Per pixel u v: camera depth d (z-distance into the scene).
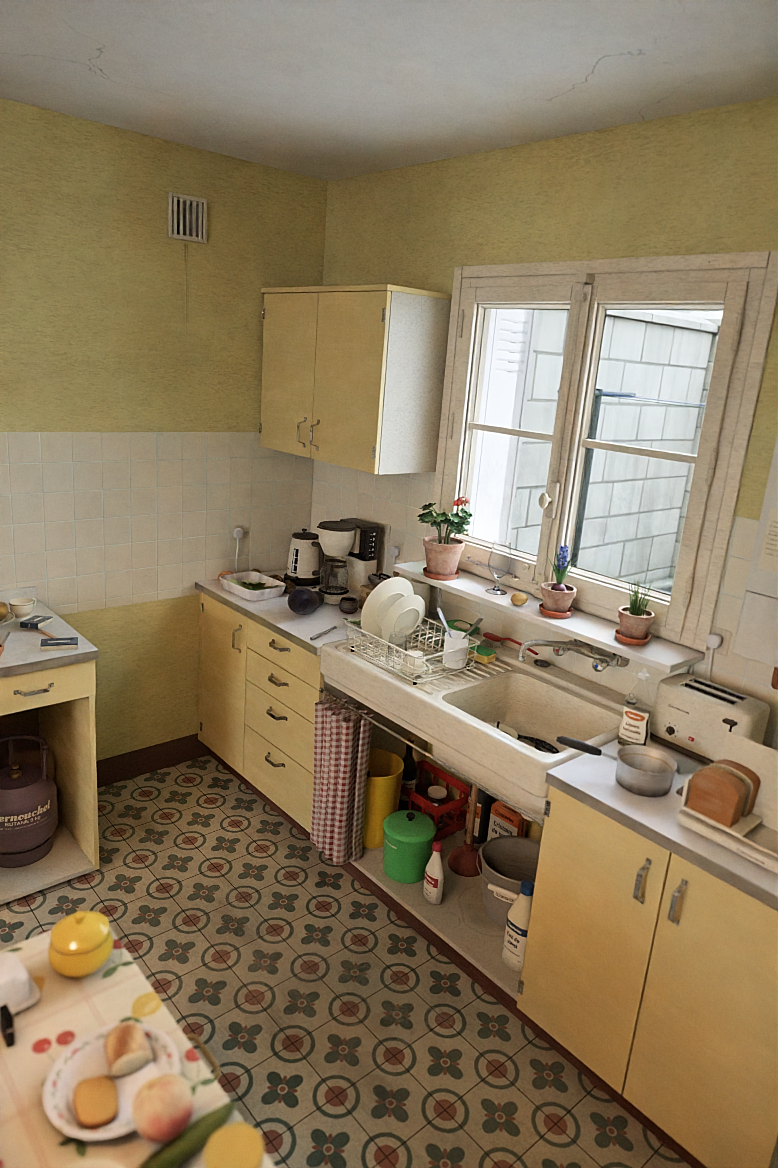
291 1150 1.862
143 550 3.158
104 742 3.262
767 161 1.968
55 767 2.947
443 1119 1.968
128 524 3.088
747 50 1.689
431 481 3.029
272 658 2.979
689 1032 1.784
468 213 2.724
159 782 3.375
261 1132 1.900
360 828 2.732
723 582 2.192
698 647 2.254
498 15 1.614
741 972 1.669
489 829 2.864
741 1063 1.695
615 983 1.928
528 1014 2.170
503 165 2.586
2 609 2.623
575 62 1.826
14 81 2.285
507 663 2.693
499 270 2.632
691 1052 1.787
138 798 3.245
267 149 2.835
